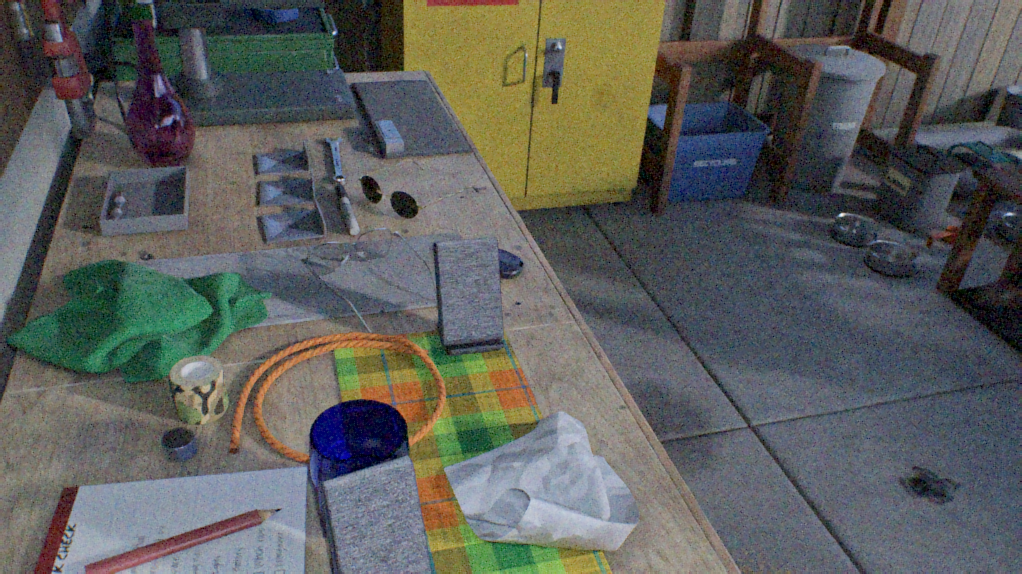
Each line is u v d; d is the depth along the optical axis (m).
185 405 0.832
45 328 0.940
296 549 0.717
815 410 2.317
